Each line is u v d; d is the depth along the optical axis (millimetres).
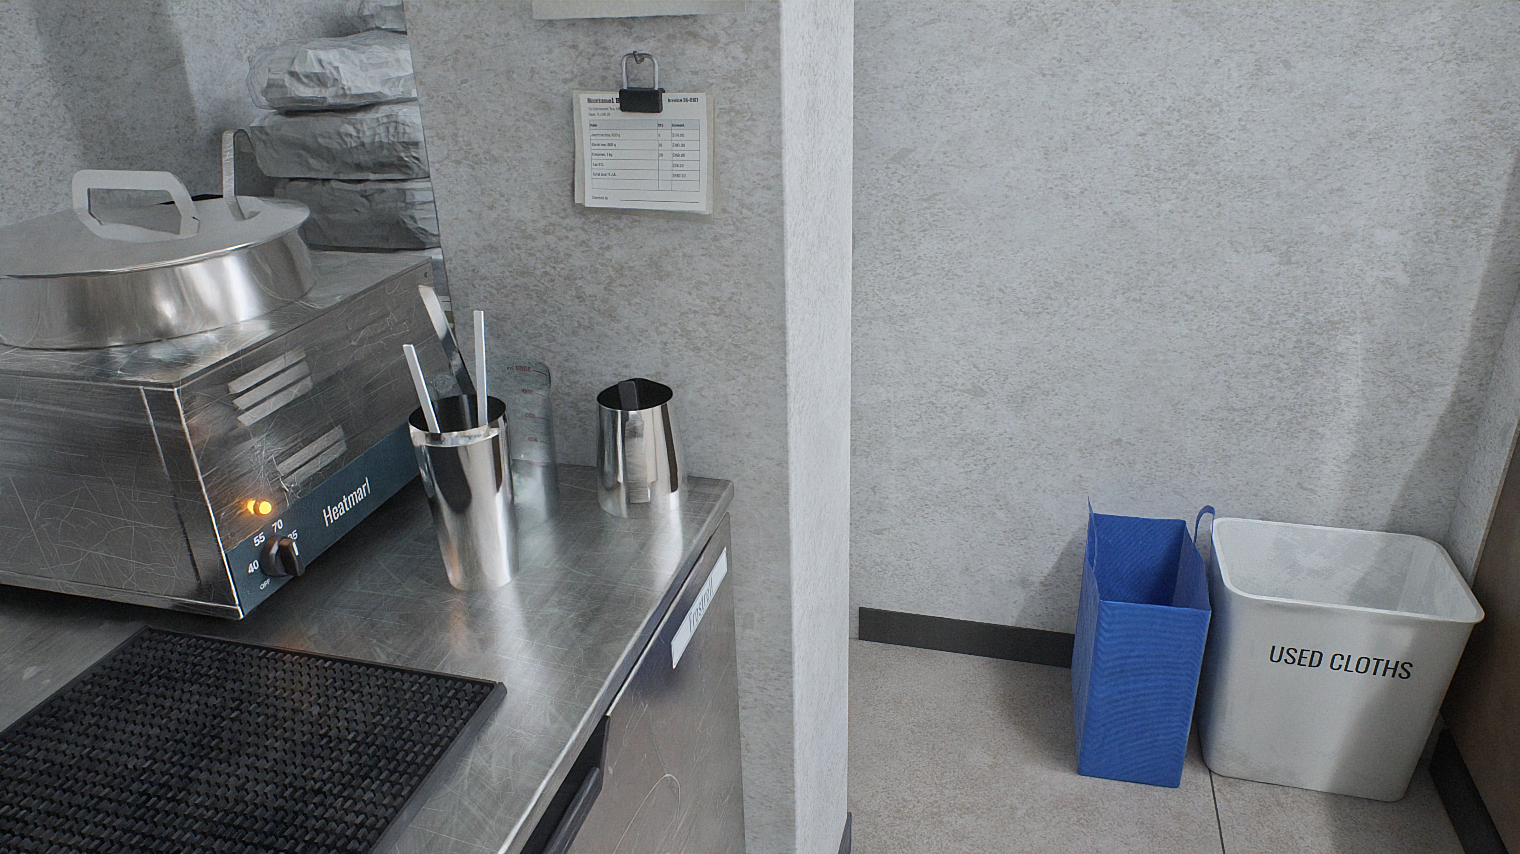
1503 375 1671
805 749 1276
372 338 975
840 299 1252
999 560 2097
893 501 2106
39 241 846
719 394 1050
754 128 929
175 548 823
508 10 944
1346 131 1622
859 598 2225
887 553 2160
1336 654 1689
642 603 878
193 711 756
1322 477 1855
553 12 915
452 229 1053
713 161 943
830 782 1492
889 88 1776
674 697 957
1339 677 1707
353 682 779
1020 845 1733
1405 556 1841
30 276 794
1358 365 1760
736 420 1058
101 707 760
